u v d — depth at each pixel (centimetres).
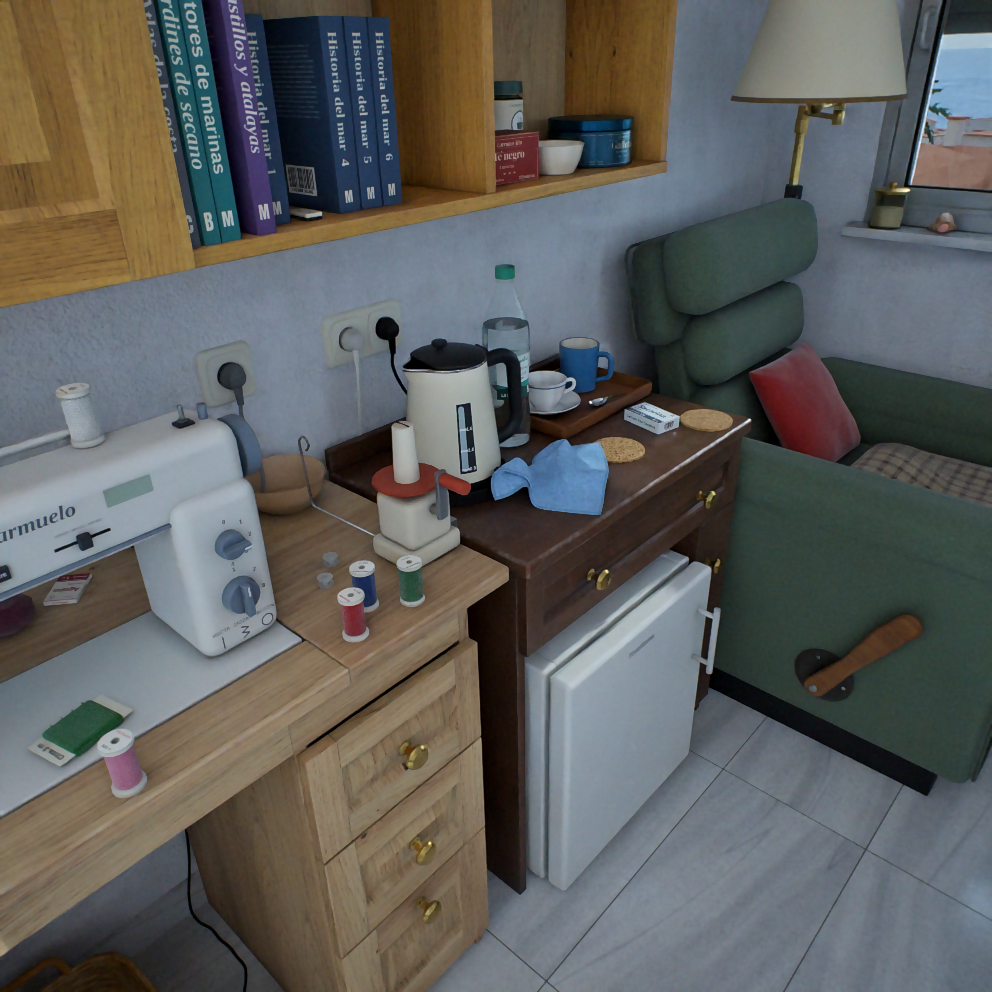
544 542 115.6
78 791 75.3
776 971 135.0
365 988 114.2
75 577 105.6
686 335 179.1
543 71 147.7
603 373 170.9
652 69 140.3
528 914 144.8
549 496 126.7
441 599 100.6
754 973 134.8
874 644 152.4
